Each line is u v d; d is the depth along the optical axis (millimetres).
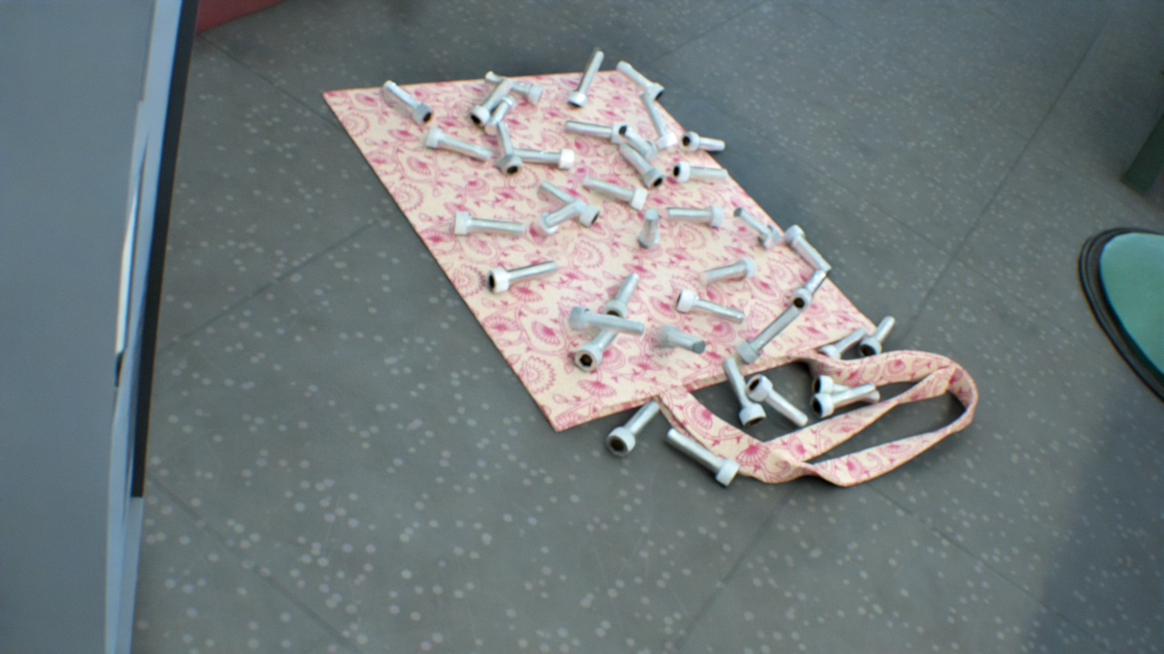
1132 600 944
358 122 1091
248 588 710
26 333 248
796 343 1037
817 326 1065
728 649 788
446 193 1044
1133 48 2043
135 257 403
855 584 866
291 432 810
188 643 669
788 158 1298
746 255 1113
